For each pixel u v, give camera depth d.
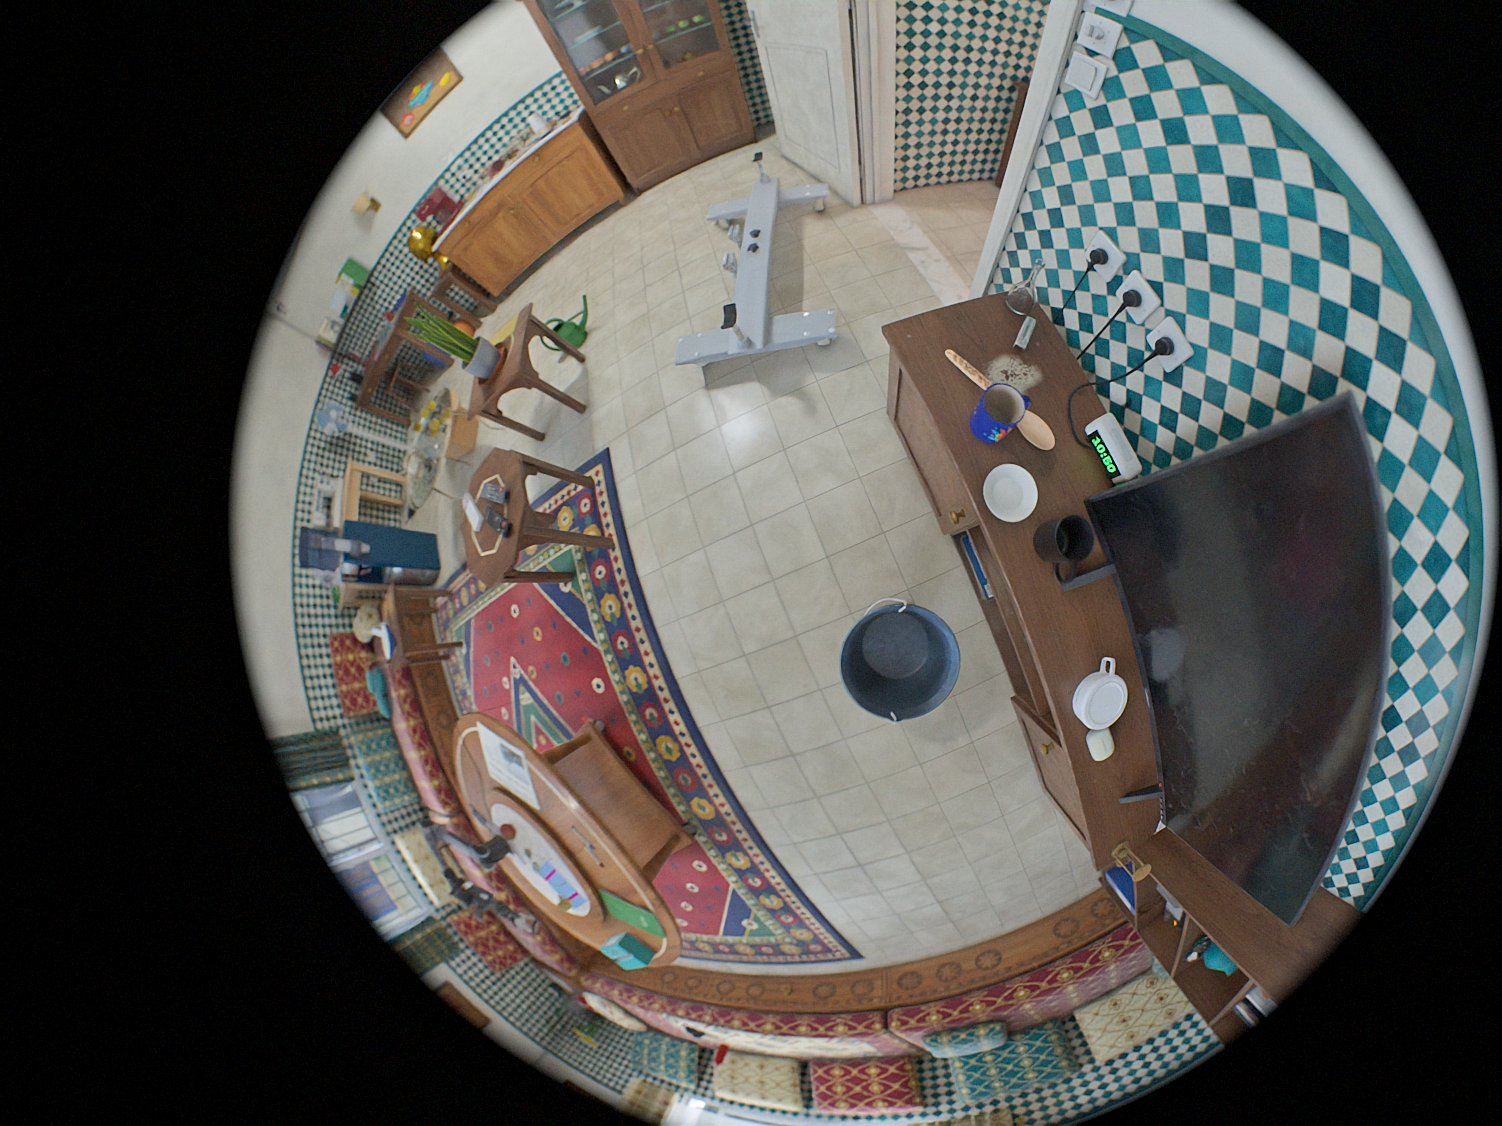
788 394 1.255
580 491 1.243
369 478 0.984
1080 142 0.341
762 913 0.974
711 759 1.093
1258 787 0.213
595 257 1.457
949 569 1.158
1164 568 0.424
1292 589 0.195
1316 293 0.135
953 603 1.143
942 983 0.703
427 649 0.895
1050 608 0.629
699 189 1.484
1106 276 0.511
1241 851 0.201
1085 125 0.300
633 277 1.396
